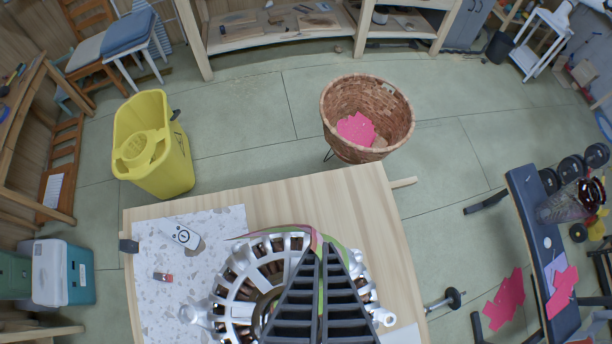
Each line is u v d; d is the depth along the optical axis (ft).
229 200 1.929
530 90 5.985
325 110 3.504
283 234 1.229
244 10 5.794
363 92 3.633
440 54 6.250
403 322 1.547
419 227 4.252
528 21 4.804
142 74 5.854
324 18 5.493
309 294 0.311
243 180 4.607
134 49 4.218
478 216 4.305
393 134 3.691
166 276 1.637
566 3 3.565
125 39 3.978
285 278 1.116
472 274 3.839
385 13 5.204
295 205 1.920
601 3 2.709
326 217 1.883
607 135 5.475
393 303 1.612
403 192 4.527
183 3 3.606
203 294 1.628
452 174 4.681
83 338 3.126
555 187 3.557
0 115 2.427
